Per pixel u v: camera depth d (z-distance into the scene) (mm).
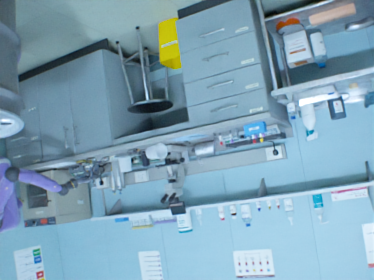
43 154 2682
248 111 2012
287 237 2463
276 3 2406
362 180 2276
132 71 2796
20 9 1975
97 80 2488
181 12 2299
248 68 2024
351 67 2339
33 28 2224
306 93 1938
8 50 1157
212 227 2704
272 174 2533
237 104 1999
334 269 2316
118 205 3031
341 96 2218
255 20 2100
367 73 1754
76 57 2669
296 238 2436
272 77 1985
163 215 2713
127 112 2633
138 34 2452
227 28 2091
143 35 2615
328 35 2412
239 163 2587
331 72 2394
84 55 2635
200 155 2529
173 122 2843
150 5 2201
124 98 2631
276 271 2480
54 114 2653
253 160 2544
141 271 2951
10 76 1153
